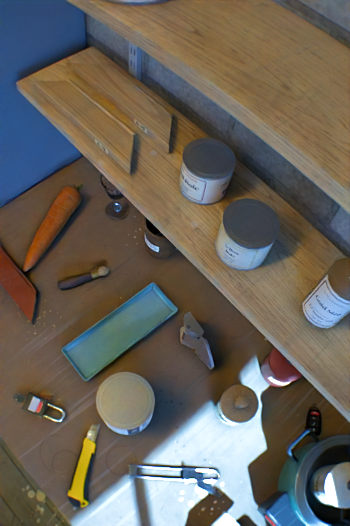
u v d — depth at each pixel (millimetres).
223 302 1001
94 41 857
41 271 993
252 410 805
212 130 751
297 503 687
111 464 808
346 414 543
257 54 400
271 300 606
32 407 827
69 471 792
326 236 685
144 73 797
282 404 899
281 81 382
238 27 422
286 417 886
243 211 590
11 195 1071
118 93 749
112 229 1065
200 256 628
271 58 399
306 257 645
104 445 825
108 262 1022
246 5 450
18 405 843
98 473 797
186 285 1013
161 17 418
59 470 790
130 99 744
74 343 908
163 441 841
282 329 586
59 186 1113
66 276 994
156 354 928
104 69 781
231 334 966
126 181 680
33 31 750
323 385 553
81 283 979
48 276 989
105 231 1061
